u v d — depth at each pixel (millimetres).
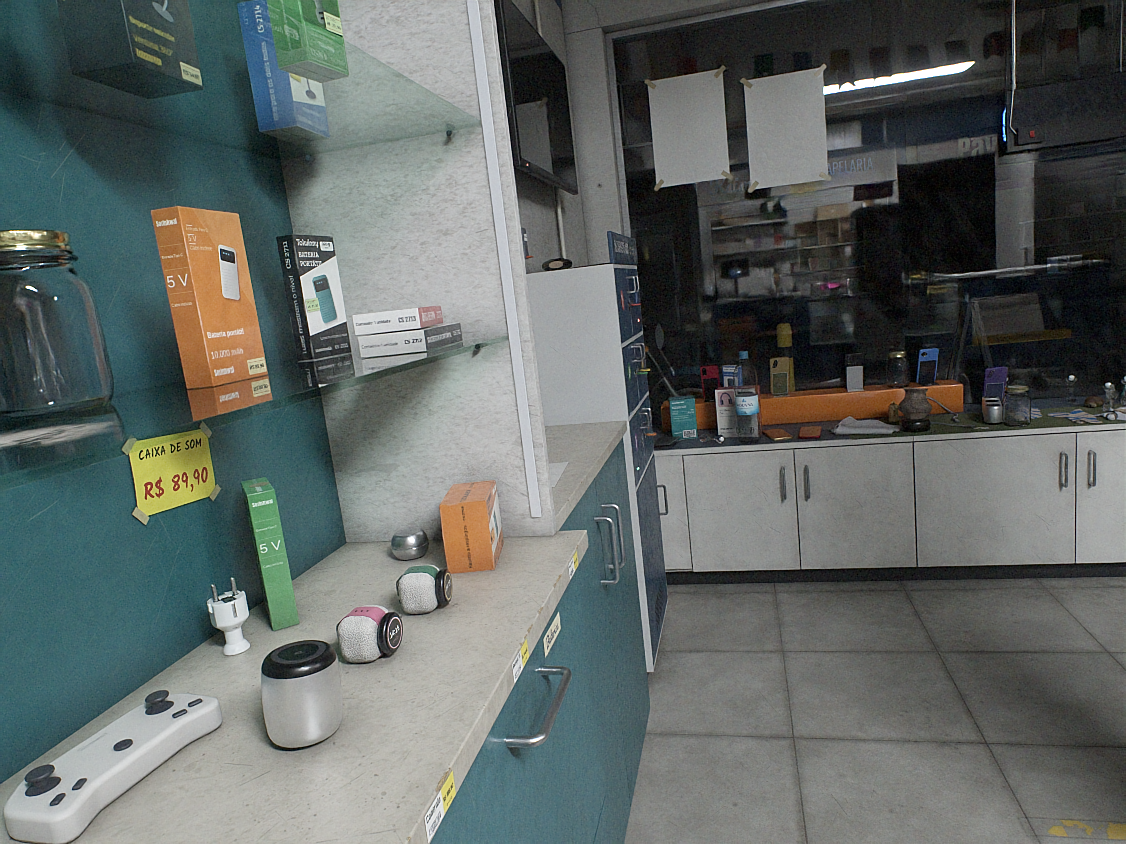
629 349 2148
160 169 783
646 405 2433
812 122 2912
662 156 3058
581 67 2970
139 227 750
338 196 987
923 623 2398
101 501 683
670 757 1870
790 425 2960
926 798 1631
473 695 627
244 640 769
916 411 2582
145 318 749
